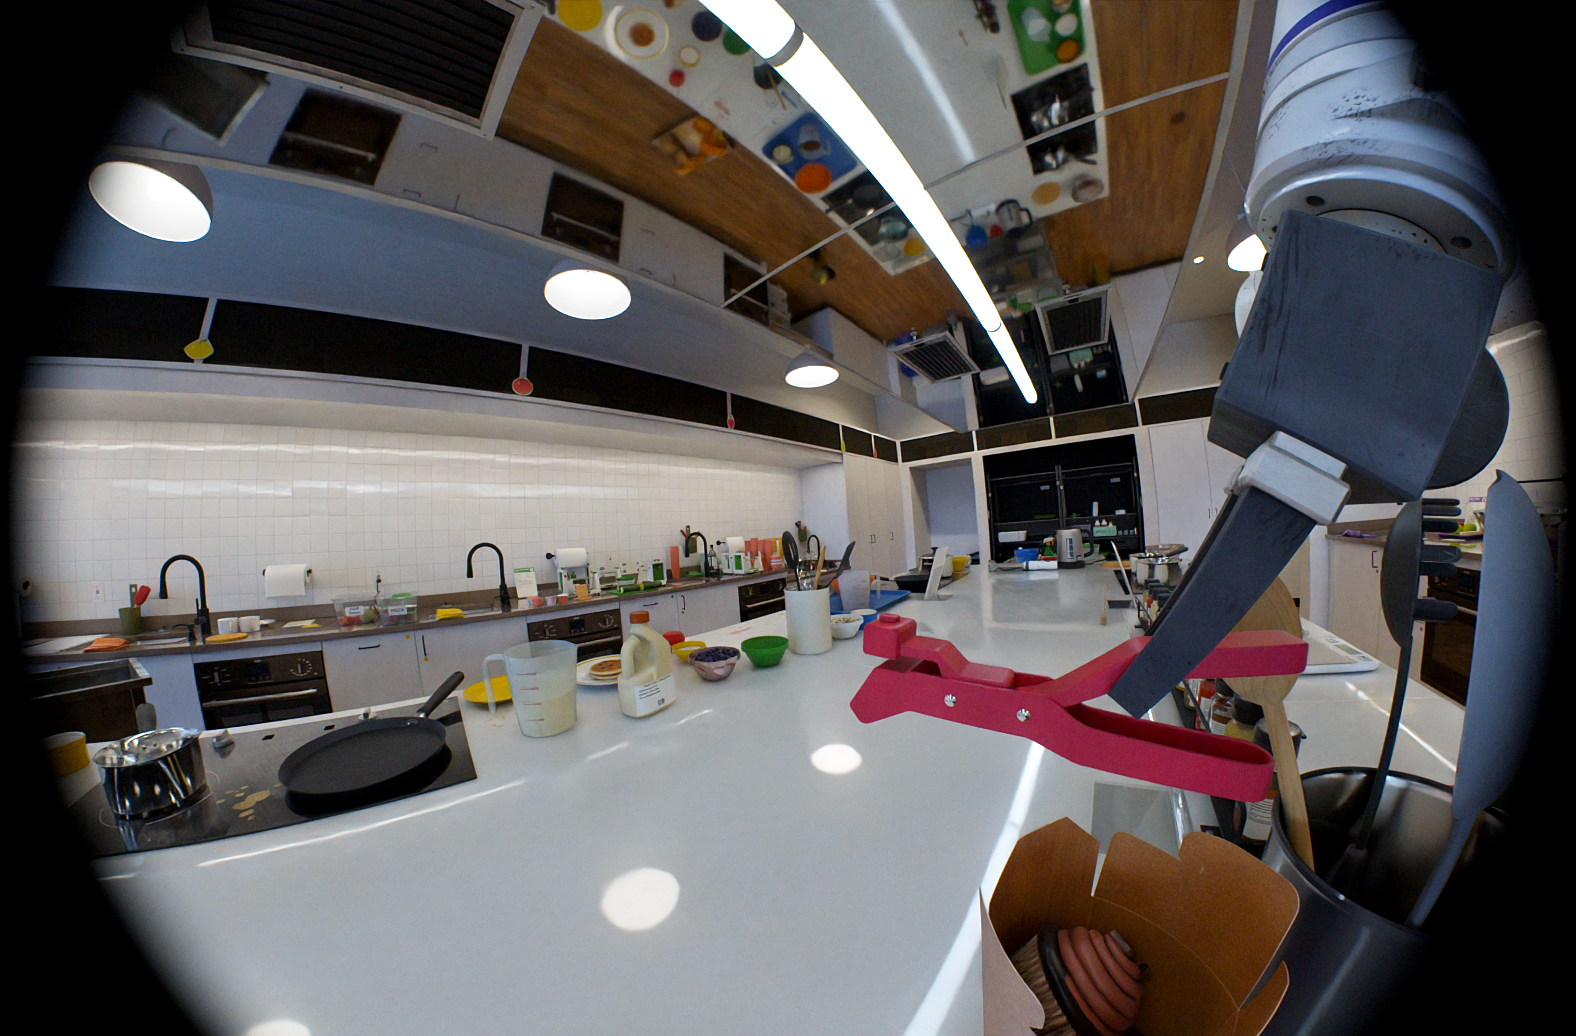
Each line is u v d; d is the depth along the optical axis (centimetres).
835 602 160.6
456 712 58.1
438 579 205.2
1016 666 71.9
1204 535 316.9
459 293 216.3
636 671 65.5
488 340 185.1
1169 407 374.5
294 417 131.5
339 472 162.1
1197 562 11.8
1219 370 334.4
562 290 157.1
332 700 115.5
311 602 145.0
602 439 279.1
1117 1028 6.8
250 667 89.3
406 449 193.8
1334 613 148.1
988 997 9.7
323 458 154.8
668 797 41.0
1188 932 9.5
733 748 52.9
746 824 36.3
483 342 182.8
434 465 207.5
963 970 17.4
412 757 40.5
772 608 371.4
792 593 97.4
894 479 561.2
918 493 590.3
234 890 11.5
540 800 38.0
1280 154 5.2
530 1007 14.2
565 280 155.0
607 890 26.1
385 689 135.4
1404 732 16.5
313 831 22.4
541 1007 14.4
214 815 16.8
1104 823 27.3
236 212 95.6
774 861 30.7
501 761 45.3
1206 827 21.5
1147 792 29.2
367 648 130.2
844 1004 16.3
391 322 143.7
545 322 267.9
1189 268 259.1
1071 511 469.8
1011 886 13.8
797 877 28.5
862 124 58.5
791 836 34.1
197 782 18.2
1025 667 70.5
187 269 80.4
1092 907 13.8
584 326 293.7
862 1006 16.0
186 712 63.7
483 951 17.4
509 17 30.8
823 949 20.9
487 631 178.9
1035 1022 6.8
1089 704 50.7
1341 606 140.9
